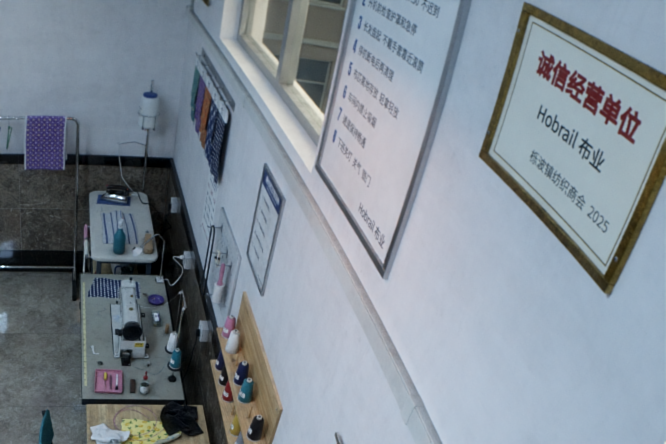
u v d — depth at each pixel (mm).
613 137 774
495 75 1063
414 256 1472
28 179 5095
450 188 1289
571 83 843
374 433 1715
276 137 2454
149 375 3767
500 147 1081
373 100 1600
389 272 1602
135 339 3747
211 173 3671
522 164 1022
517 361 1101
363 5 1575
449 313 1332
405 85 1418
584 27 784
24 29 4225
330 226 1982
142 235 4632
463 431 1289
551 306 994
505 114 1047
